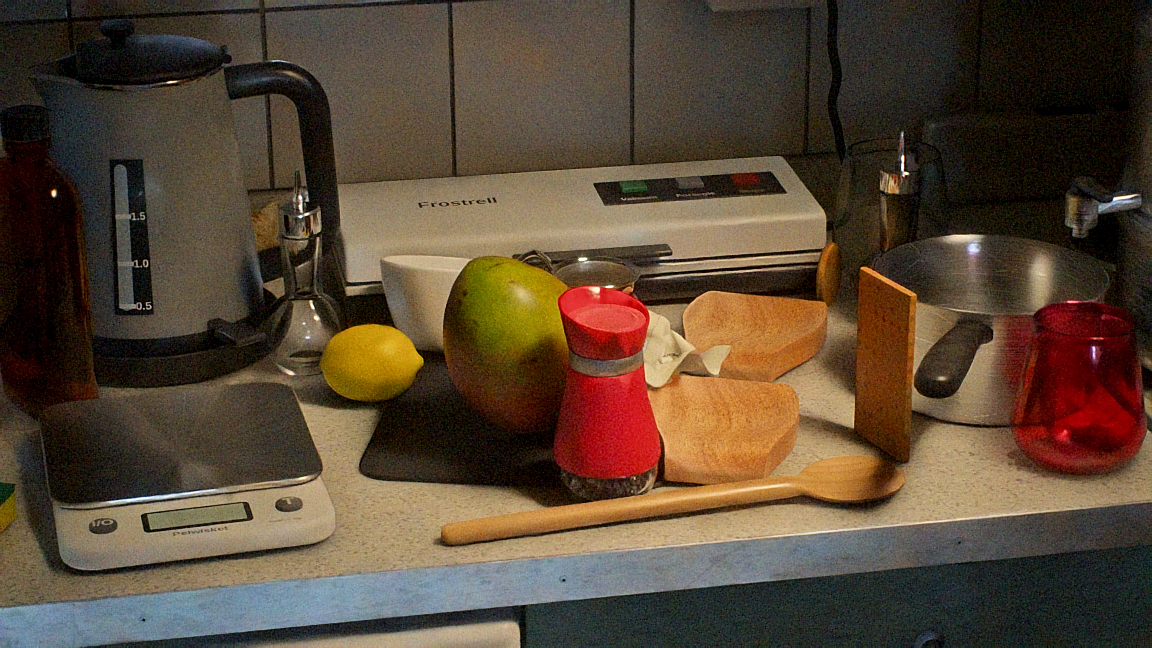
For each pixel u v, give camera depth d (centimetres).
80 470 151.5
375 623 146.2
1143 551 157.1
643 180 189.8
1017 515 150.2
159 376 169.8
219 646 143.9
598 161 201.4
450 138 198.3
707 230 182.7
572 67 198.1
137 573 143.5
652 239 182.1
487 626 146.3
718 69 200.5
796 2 195.5
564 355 153.2
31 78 168.9
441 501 152.4
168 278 169.1
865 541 148.8
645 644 152.6
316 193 175.6
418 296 170.6
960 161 204.8
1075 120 205.5
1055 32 205.0
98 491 148.5
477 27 195.4
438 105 197.1
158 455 153.5
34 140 158.6
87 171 167.5
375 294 179.7
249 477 150.3
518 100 198.2
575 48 197.6
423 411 164.9
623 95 199.8
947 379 143.6
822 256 181.4
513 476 154.9
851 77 203.0
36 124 158.3
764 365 168.3
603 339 145.7
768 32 200.2
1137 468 156.2
